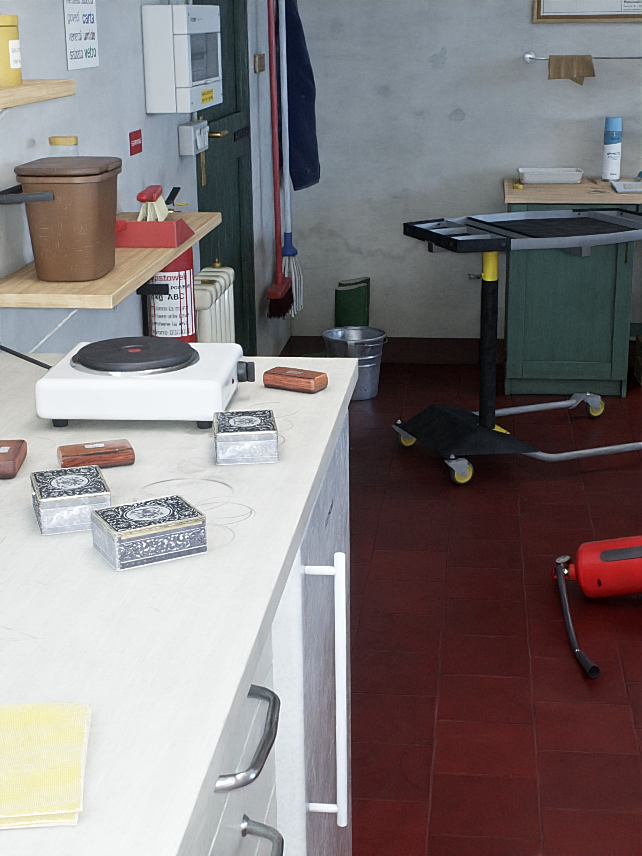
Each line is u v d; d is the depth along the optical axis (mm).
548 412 4833
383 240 5406
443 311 5463
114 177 2184
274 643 1455
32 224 2108
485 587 3364
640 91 5128
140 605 1143
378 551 3598
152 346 1714
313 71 5244
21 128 2258
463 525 3774
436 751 2617
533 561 3520
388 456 4373
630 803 2437
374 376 5014
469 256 5386
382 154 5307
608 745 2631
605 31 5079
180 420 1668
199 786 874
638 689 2847
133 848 808
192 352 1739
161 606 1141
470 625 3156
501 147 5247
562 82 5150
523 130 5219
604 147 5109
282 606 1441
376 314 5498
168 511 1256
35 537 1296
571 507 3901
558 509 3887
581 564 3229
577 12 5063
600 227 4266
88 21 2620
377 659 2995
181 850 818
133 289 2156
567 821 2385
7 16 1678
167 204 3023
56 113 2442
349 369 1898
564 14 5070
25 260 2292
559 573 3203
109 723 952
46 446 1573
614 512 3858
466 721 2727
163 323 3062
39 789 863
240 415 1556
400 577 3430
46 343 2413
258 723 1335
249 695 1206
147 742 927
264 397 1764
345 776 1541
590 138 5199
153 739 930
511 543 3641
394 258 5422
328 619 1723
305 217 5414
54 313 2455
